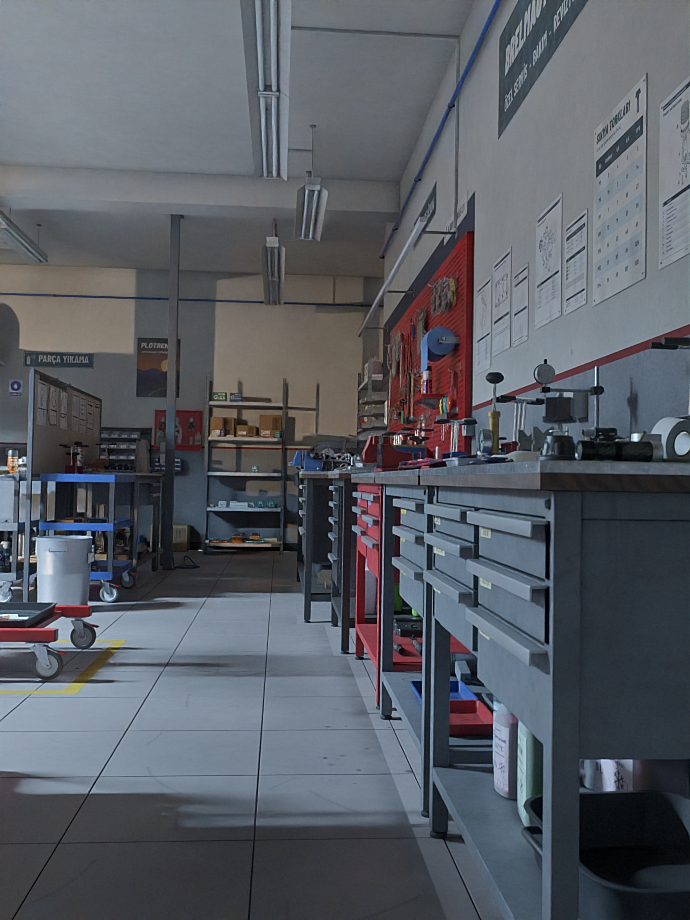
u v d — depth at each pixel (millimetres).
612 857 1579
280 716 3118
